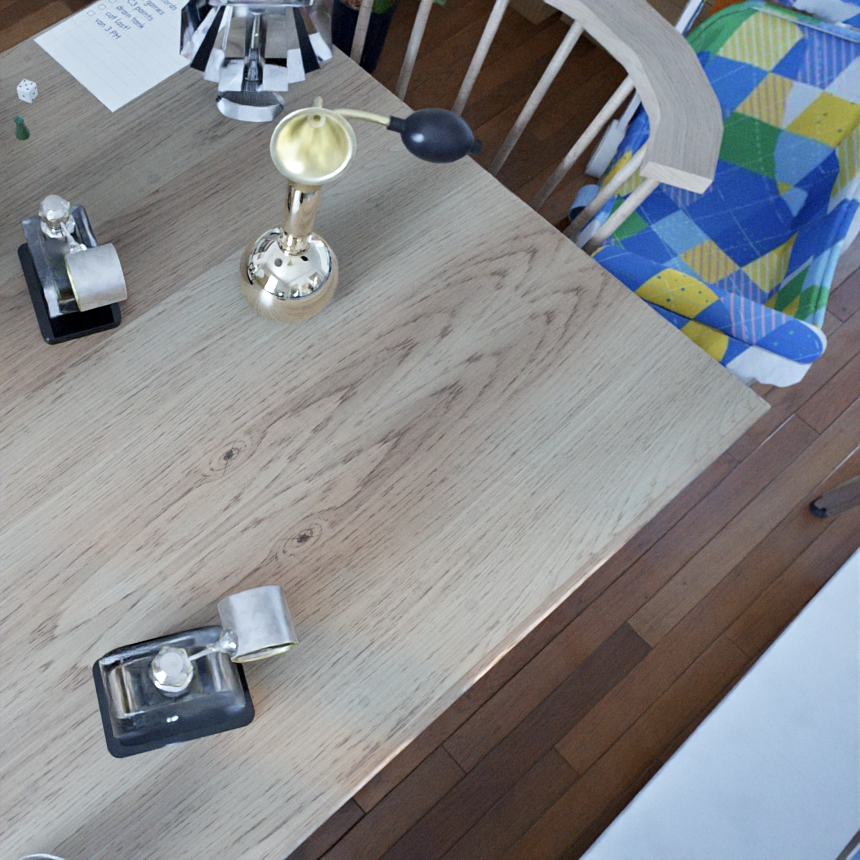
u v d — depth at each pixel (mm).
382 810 1298
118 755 616
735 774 1103
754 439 1548
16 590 676
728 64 1594
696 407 740
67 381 752
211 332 772
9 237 816
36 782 618
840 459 1532
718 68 1607
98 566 683
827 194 1577
